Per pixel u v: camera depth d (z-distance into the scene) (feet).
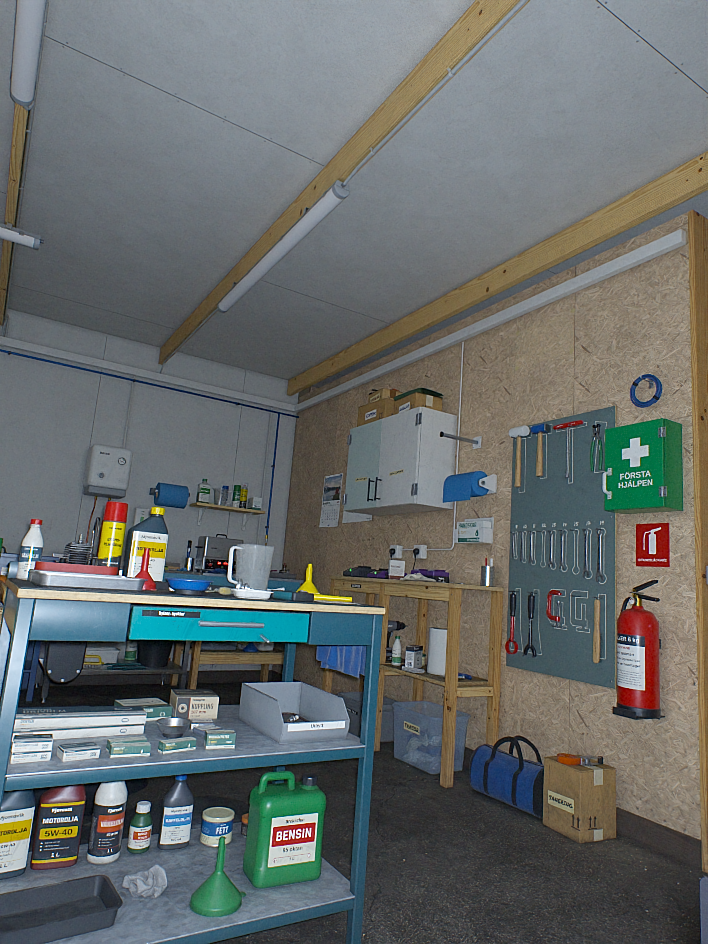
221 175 9.449
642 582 8.411
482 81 7.333
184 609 4.636
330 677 13.066
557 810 8.111
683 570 7.953
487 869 6.809
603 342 9.597
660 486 7.935
